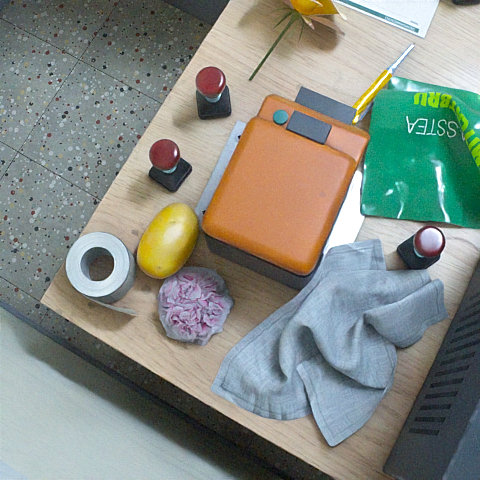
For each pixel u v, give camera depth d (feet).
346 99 3.223
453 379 2.466
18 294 5.553
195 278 2.969
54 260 5.597
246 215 2.710
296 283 2.902
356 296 2.958
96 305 3.074
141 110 5.811
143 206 3.150
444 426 2.277
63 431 1.928
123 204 3.153
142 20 5.961
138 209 3.148
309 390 2.951
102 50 5.917
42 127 5.803
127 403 3.890
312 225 2.699
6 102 5.851
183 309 2.935
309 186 2.726
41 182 5.717
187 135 3.206
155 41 5.922
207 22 5.911
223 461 3.817
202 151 3.191
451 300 3.048
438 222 3.102
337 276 2.954
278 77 3.249
